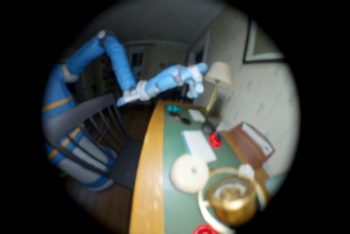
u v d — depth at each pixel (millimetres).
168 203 59
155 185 92
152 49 1214
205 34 420
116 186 304
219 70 268
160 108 445
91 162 199
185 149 195
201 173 74
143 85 208
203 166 85
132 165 307
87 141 239
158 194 74
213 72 301
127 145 427
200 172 76
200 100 916
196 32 590
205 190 80
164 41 1126
